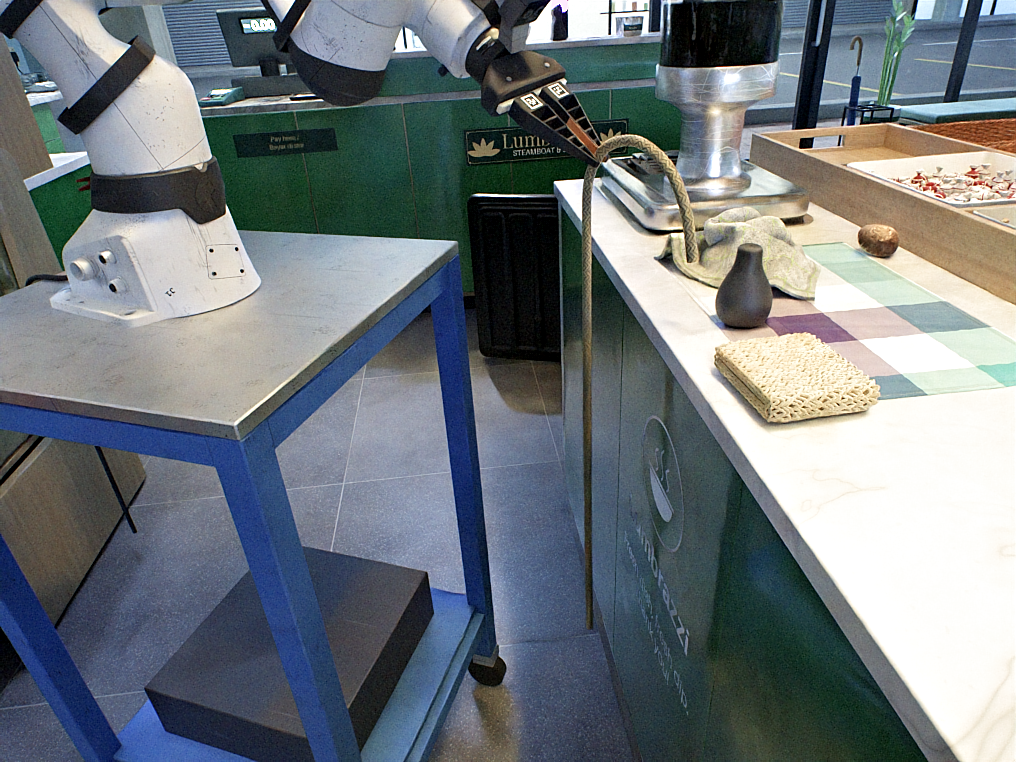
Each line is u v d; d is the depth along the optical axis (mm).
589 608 1071
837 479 470
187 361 597
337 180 2495
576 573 1507
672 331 690
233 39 2503
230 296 710
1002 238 708
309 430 2086
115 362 603
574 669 1291
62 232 1719
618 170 1144
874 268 810
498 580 1501
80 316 704
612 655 1231
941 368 594
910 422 526
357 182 2507
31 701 1292
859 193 945
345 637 989
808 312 711
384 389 2287
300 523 1705
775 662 504
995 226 716
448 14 707
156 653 1376
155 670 1340
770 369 555
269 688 920
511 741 1172
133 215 649
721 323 697
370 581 1084
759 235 766
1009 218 780
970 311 694
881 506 443
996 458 481
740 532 547
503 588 1480
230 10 2439
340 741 710
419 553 1589
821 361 562
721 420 544
